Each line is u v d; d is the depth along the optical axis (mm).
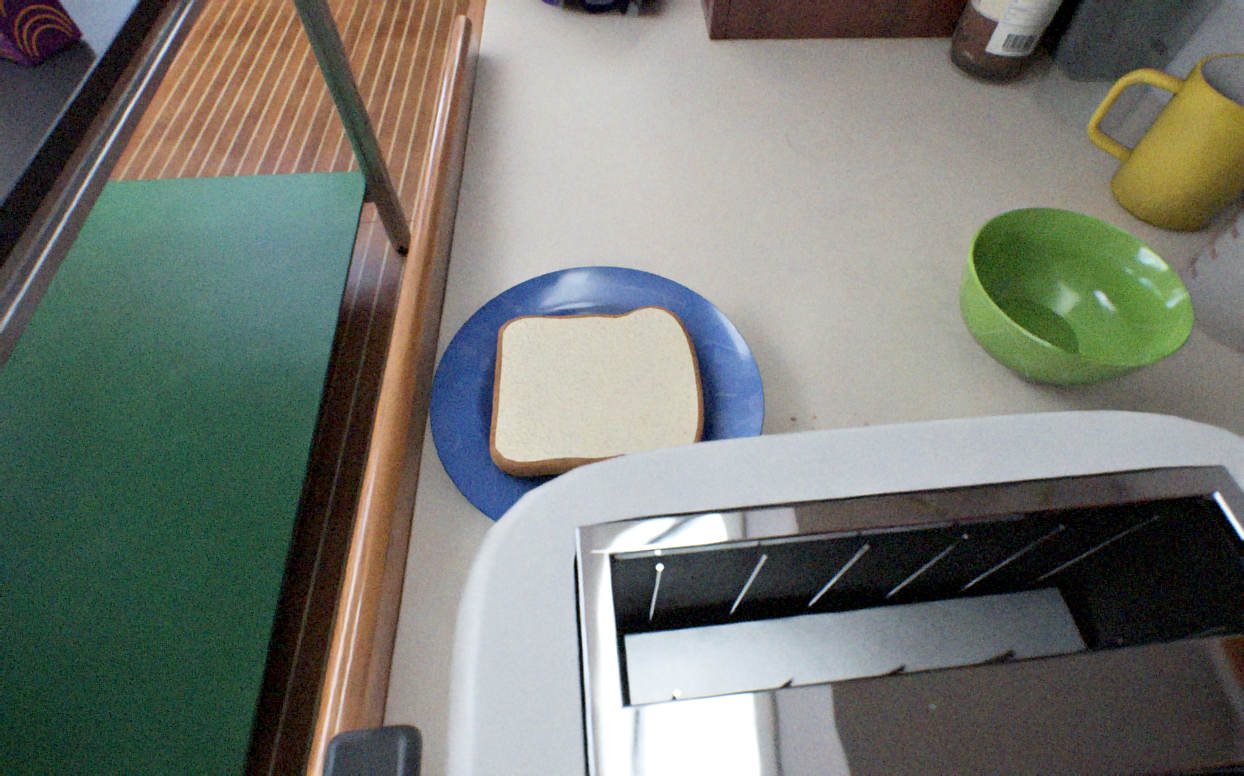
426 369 380
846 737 126
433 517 340
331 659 270
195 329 1242
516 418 346
